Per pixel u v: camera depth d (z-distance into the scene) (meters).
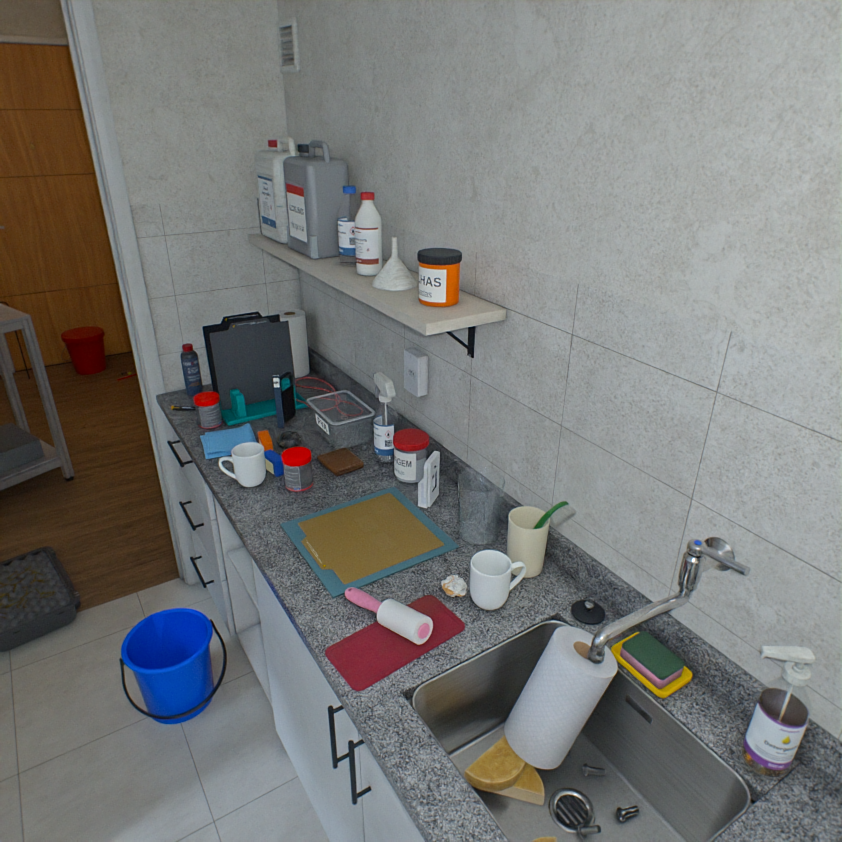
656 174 1.002
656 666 1.125
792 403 0.904
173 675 1.948
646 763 1.151
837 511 0.886
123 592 2.593
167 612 2.130
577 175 1.137
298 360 2.335
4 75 3.973
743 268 0.918
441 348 1.658
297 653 1.446
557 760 1.176
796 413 0.902
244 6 1.953
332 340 2.257
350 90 1.742
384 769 1.000
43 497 3.198
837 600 0.916
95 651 2.316
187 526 2.521
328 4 1.733
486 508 1.615
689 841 1.098
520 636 1.243
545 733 1.149
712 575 1.093
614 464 1.228
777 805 0.941
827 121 0.783
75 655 2.298
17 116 4.084
